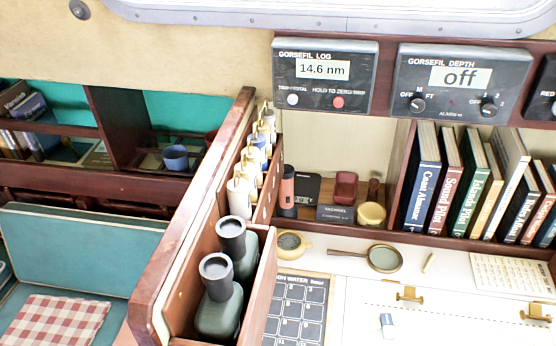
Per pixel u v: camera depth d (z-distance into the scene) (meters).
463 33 0.614
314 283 0.934
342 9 0.625
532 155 1.048
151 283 0.442
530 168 0.930
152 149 1.147
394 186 0.963
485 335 0.833
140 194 1.094
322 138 1.136
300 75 0.664
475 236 0.989
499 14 0.591
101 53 0.778
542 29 0.589
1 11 0.744
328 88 0.671
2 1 0.728
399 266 0.961
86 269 1.171
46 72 0.841
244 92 0.757
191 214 0.520
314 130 1.123
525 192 0.893
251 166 0.651
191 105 1.163
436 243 1.002
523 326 0.846
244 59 0.730
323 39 0.649
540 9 0.571
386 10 0.615
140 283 0.442
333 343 0.832
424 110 0.665
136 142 1.161
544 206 0.897
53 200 1.199
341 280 0.947
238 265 0.555
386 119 1.059
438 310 0.883
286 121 1.121
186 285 0.511
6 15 0.749
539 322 0.856
